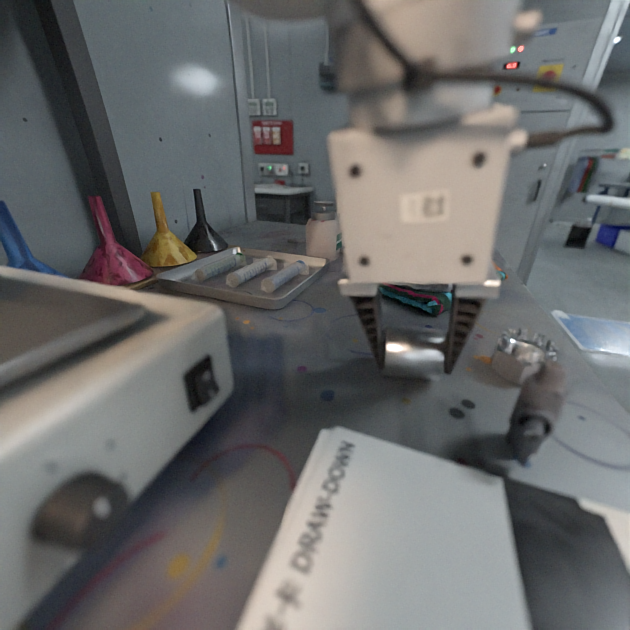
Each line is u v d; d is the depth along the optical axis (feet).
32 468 0.334
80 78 1.367
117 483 0.385
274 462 0.598
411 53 0.353
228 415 0.704
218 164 2.513
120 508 0.379
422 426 0.695
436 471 0.582
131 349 0.459
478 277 0.543
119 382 0.415
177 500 0.526
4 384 0.352
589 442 0.674
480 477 0.574
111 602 0.411
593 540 0.489
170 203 2.112
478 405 0.764
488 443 0.658
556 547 0.476
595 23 5.377
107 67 1.615
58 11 1.276
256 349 0.958
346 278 0.676
